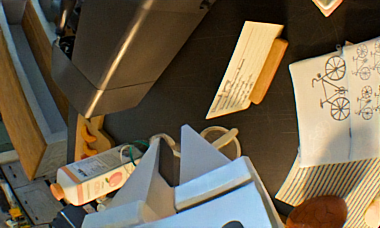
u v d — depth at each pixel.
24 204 2.020
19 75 1.433
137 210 0.080
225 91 0.365
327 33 0.331
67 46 0.518
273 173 0.393
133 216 0.077
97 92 0.445
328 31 0.330
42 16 1.900
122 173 0.572
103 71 0.425
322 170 0.326
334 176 0.308
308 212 0.279
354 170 0.283
